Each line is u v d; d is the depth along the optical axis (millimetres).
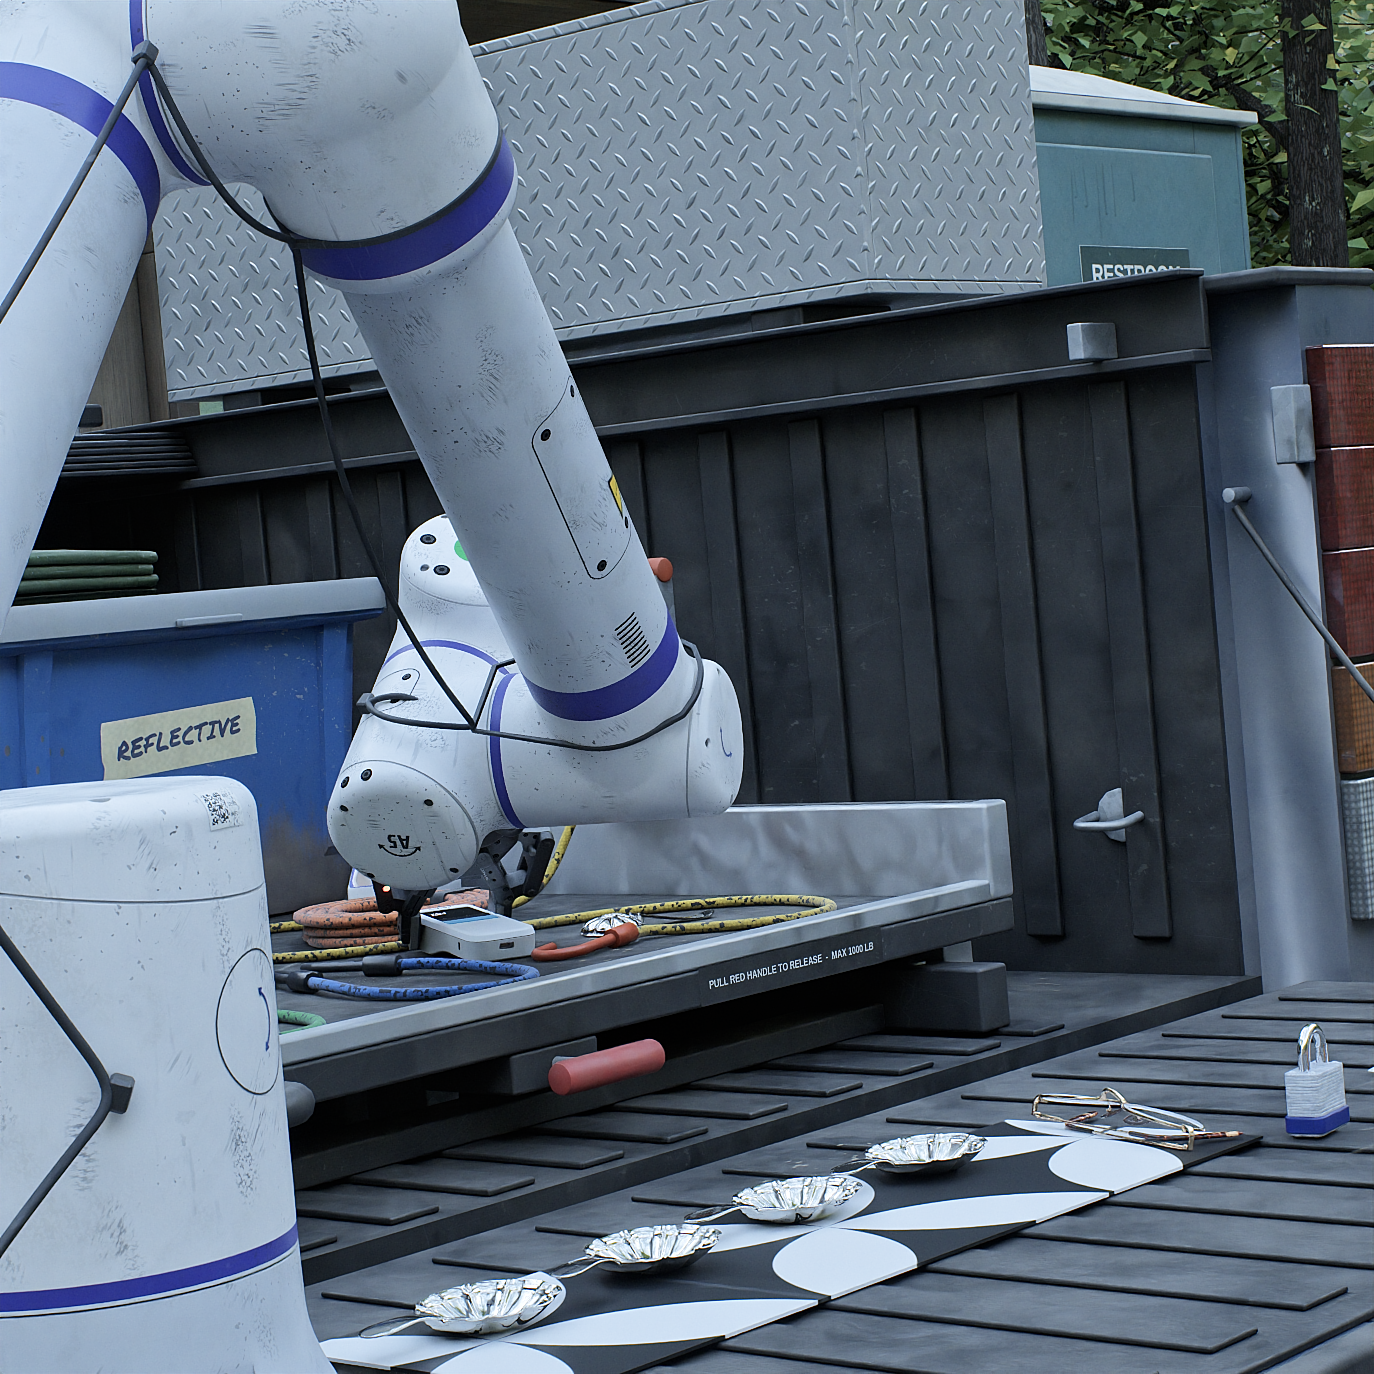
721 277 2802
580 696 1897
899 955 2283
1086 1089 2032
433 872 1996
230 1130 1143
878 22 2719
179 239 3284
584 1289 1576
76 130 1518
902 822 2420
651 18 2830
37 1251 1110
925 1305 1493
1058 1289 1516
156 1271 1120
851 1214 1698
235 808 1160
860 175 2692
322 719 2700
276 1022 1187
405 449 3059
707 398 2799
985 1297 1498
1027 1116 1956
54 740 2486
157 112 1558
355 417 3102
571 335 2928
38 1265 1110
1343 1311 1427
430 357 1689
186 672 2587
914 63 2756
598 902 2570
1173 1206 1666
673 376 2823
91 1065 1102
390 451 3073
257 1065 1160
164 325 3311
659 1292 1555
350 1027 1883
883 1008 2348
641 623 1879
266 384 3214
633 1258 1576
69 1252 1110
